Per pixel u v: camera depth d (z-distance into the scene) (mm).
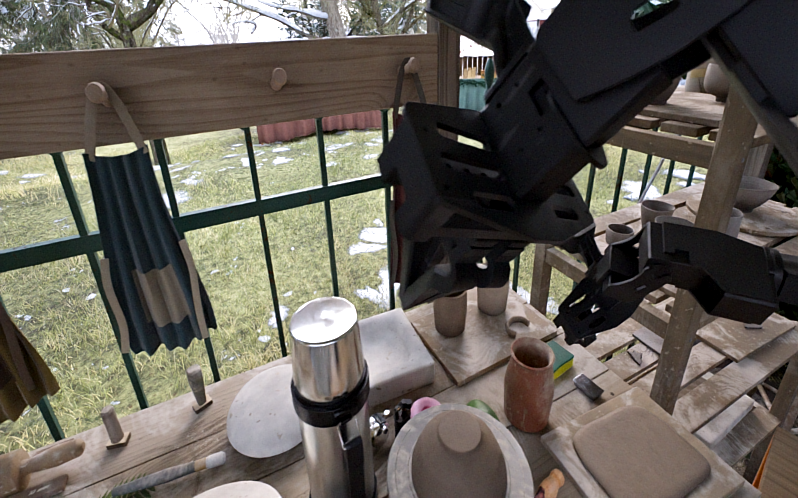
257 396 701
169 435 712
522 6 202
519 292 2665
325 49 716
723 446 1296
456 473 447
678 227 414
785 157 136
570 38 143
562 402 736
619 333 1280
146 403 933
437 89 851
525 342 700
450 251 194
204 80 644
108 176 592
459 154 162
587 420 685
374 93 784
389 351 845
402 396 766
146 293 661
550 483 579
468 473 446
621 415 681
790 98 111
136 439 708
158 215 635
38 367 624
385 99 798
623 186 4218
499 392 763
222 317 2566
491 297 924
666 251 402
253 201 896
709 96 946
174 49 613
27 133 565
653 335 1250
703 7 117
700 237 404
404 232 151
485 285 216
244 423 665
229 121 680
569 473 607
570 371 802
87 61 571
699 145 701
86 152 571
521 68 178
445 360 827
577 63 143
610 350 1215
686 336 776
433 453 468
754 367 1130
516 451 521
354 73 753
